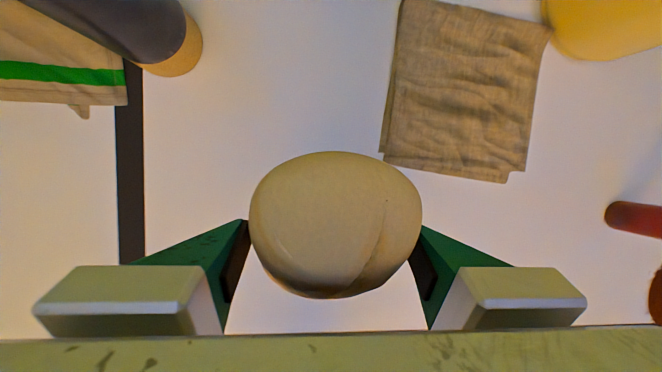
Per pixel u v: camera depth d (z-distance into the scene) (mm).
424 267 81
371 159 73
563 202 358
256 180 300
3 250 274
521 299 56
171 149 285
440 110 315
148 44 209
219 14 276
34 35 246
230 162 294
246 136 293
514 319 58
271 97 292
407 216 68
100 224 284
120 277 53
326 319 332
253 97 290
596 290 383
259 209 65
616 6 247
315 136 304
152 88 275
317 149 306
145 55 221
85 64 262
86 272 53
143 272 54
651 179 373
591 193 363
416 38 301
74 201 278
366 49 300
